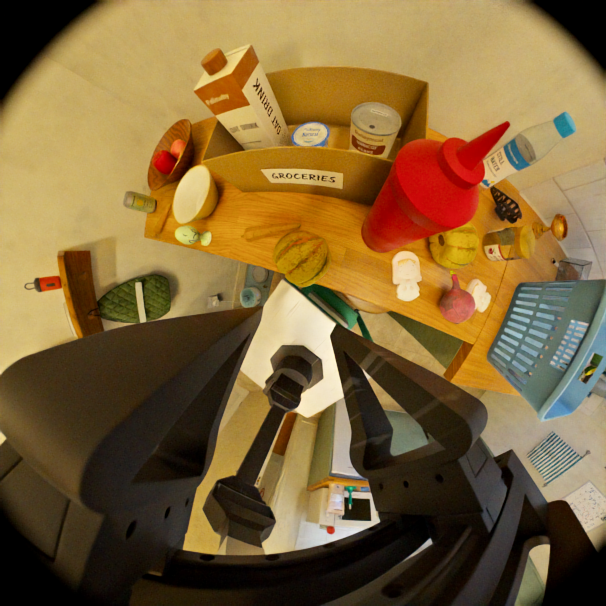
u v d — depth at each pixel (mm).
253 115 99
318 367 485
